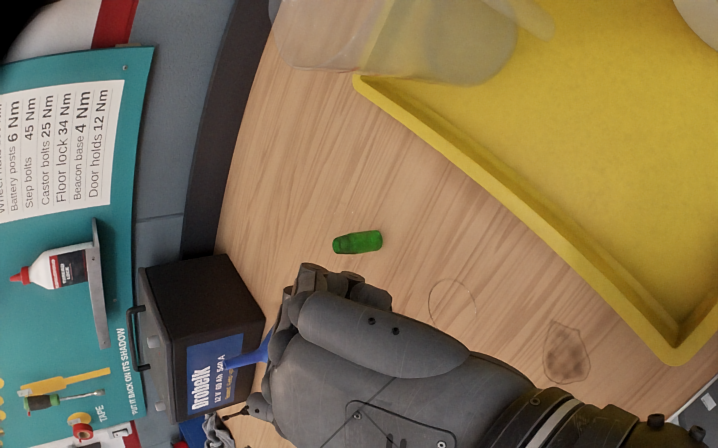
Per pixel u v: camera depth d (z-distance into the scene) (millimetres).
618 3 204
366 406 139
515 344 341
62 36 315
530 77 272
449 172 356
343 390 144
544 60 260
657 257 235
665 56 195
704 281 212
